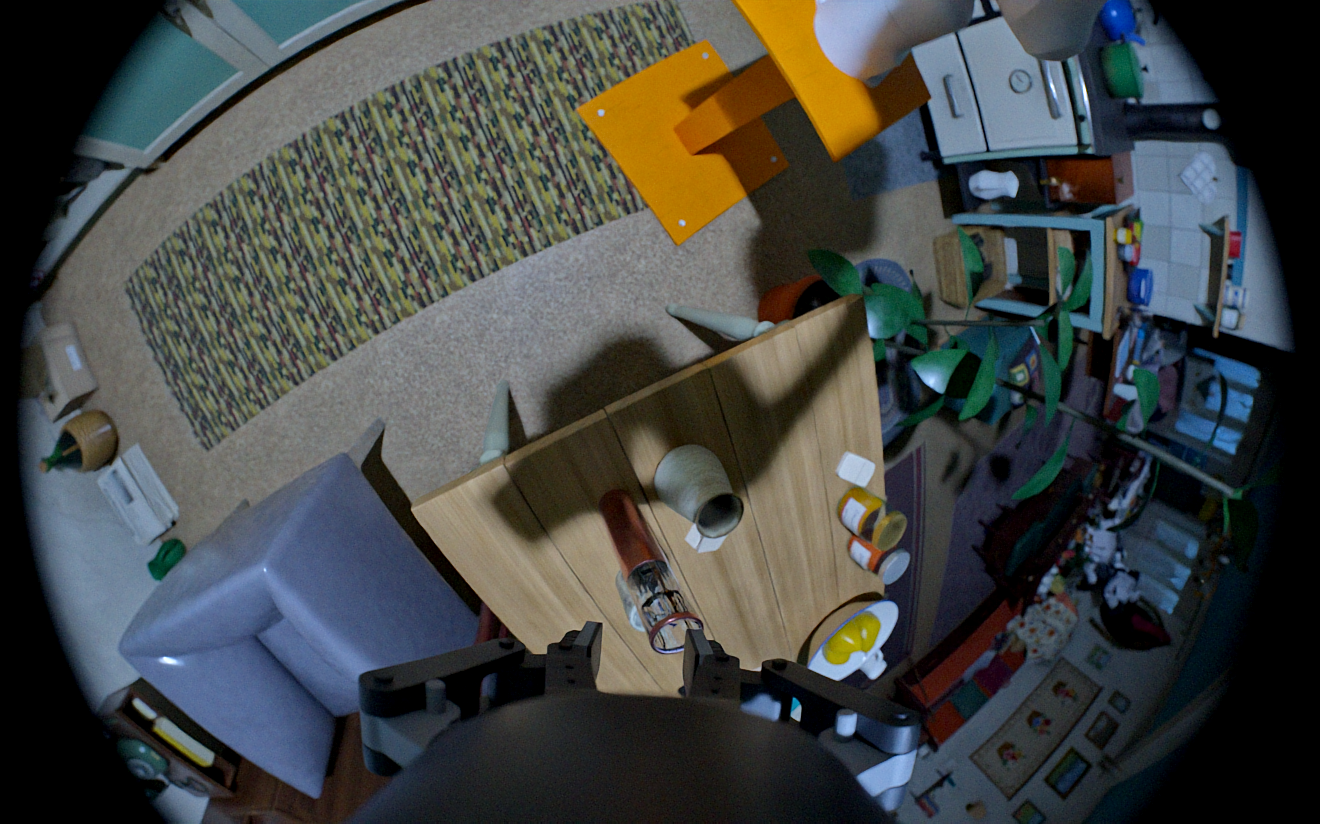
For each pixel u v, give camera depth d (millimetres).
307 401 975
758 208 1238
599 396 1275
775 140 1176
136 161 437
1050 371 522
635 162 1063
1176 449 2811
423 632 748
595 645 137
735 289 1304
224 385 850
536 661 115
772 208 1252
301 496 597
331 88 718
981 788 2073
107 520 626
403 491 1160
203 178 641
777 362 551
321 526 595
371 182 859
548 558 535
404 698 69
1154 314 1283
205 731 645
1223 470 2204
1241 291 527
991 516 2564
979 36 776
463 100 866
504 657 104
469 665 92
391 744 61
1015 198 1473
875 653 875
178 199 621
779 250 1308
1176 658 1646
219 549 517
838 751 70
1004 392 1491
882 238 1428
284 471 1000
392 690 67
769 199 1239
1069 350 545
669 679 708
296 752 603
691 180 1129
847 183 1305
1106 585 2085
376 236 914
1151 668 1838
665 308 1250
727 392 540
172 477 830
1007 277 1543
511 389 1180
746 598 691
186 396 798
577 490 516
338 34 658
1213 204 550
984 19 733
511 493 489
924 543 2255
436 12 737
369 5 586
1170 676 1620
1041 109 752
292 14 457
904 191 1394
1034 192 1354
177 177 596
